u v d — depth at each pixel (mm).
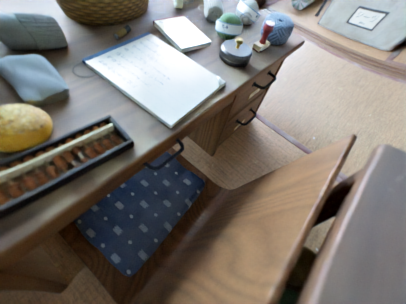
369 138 1007
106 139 343
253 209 418
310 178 343
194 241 549
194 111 428
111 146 340
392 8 1397
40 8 520
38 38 426
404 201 248
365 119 1080
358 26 1484
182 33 556
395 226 229
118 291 530
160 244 601
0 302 517
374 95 1204
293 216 291
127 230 583
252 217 391
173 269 499
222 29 556
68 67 436
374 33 1463
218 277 312
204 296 300
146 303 457
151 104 406
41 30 425
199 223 626
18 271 353
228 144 853
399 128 1073
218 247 400
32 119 318
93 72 440
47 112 369
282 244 259
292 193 348
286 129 952
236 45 527
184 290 365
